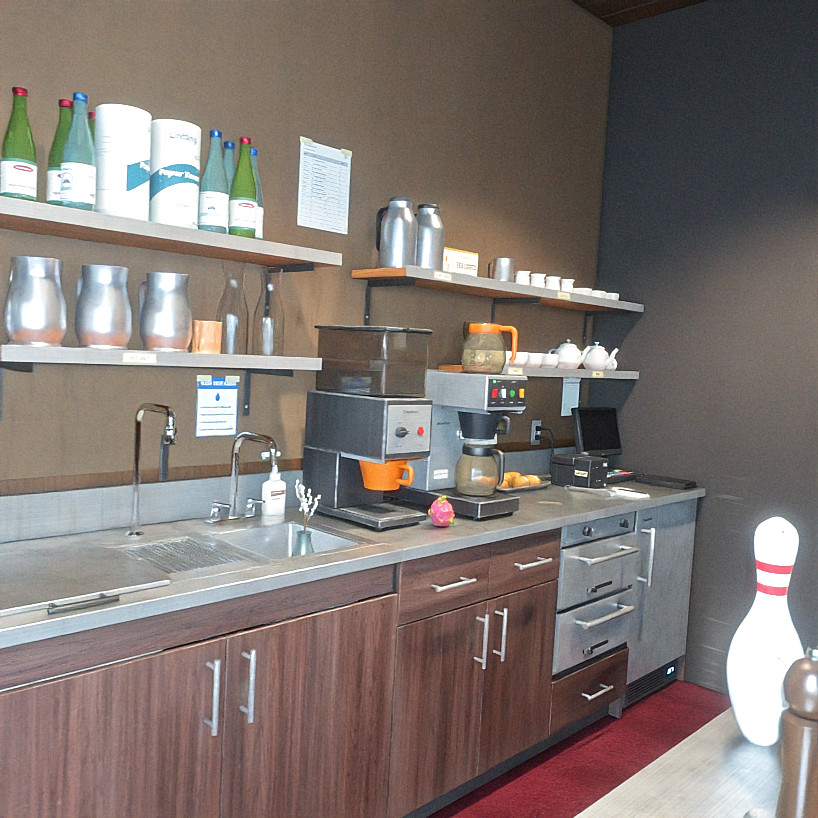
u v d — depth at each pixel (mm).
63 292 2070
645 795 983
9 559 1813
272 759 1901
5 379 1985
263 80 2454
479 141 3210
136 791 1647
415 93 2929
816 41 3209
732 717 1217
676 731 3108
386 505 2561
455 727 2402
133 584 1677
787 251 3294
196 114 2301
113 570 1770
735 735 1157
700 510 3566
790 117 3282
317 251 2319
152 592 1671
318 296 2680
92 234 1970
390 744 2204
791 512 3292
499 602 2511
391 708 2189
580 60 3675
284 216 2553
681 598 3517
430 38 2961
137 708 1633
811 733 836
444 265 2967
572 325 3811
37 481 2062
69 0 2021
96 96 2090
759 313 3376
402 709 2222
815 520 3227
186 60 2264
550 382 3716
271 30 2460
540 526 2621
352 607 2050
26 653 1480
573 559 2801
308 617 1945
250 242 2152
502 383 2577
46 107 2002
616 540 3013
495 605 2497
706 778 1031
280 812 1933
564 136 3634
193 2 2265
